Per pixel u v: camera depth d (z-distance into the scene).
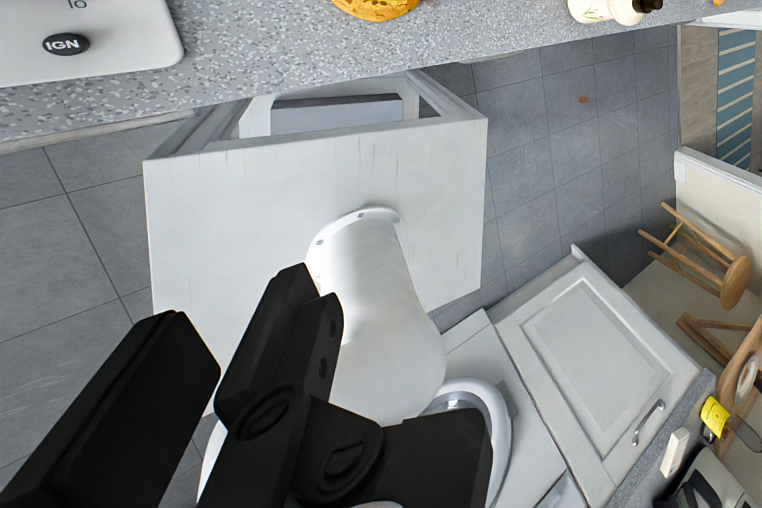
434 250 0.621
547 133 1.618
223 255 0.438
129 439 0.075
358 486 0.066
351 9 0.352
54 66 0.245
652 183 2.246
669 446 1.000
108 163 0.791
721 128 2.777
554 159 1.669
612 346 1.296
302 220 0.487
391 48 0.389
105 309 0.818
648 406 1.107
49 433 0.068
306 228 0.491
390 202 0.561
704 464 1.083
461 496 0.065
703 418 1.118
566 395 1.153
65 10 0.245
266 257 0.466
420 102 1.223
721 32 2.562
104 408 0.073
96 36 0.255
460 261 0.658
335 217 0.513
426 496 0.065
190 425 0.090
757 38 2.994
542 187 1.644
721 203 2.156
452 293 0.656
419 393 0.330
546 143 1.623
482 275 1.492
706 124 2.610
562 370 1.223
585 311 1.440
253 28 0.313
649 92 2.090
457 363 1.274
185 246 0.415
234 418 0.075
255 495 0.061
